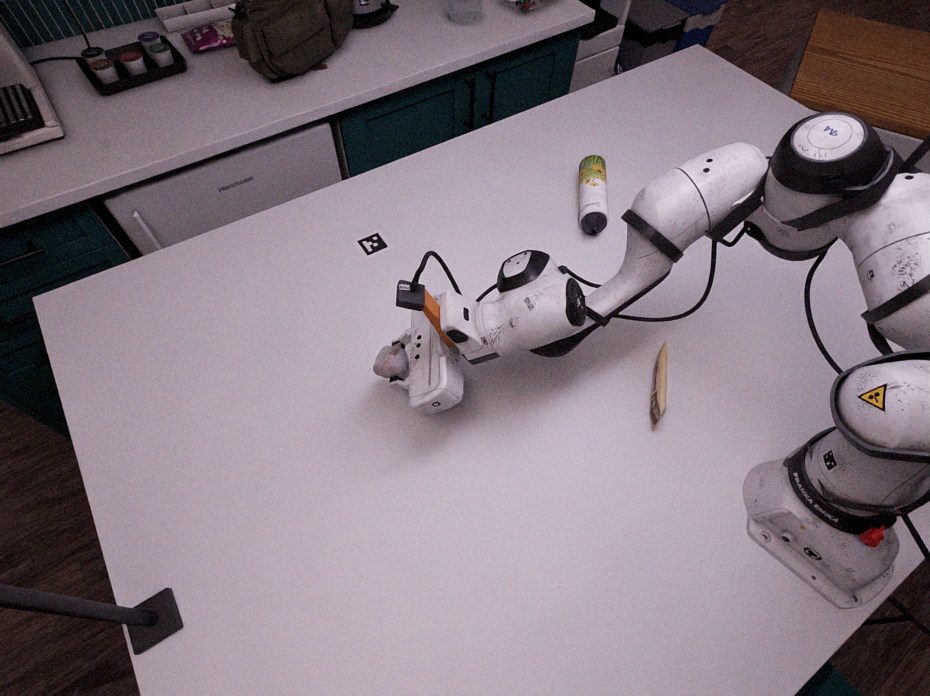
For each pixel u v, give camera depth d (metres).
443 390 0.716
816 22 1.736
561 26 1.450
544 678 0.674
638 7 2.291
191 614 0.704
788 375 0.938
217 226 1.297
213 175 1.196
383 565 0.744
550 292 0.671
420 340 0.792
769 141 1.320
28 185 1.024
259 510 0.782
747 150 0.689
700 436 0.867
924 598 1.499
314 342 0.950
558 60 1.592
